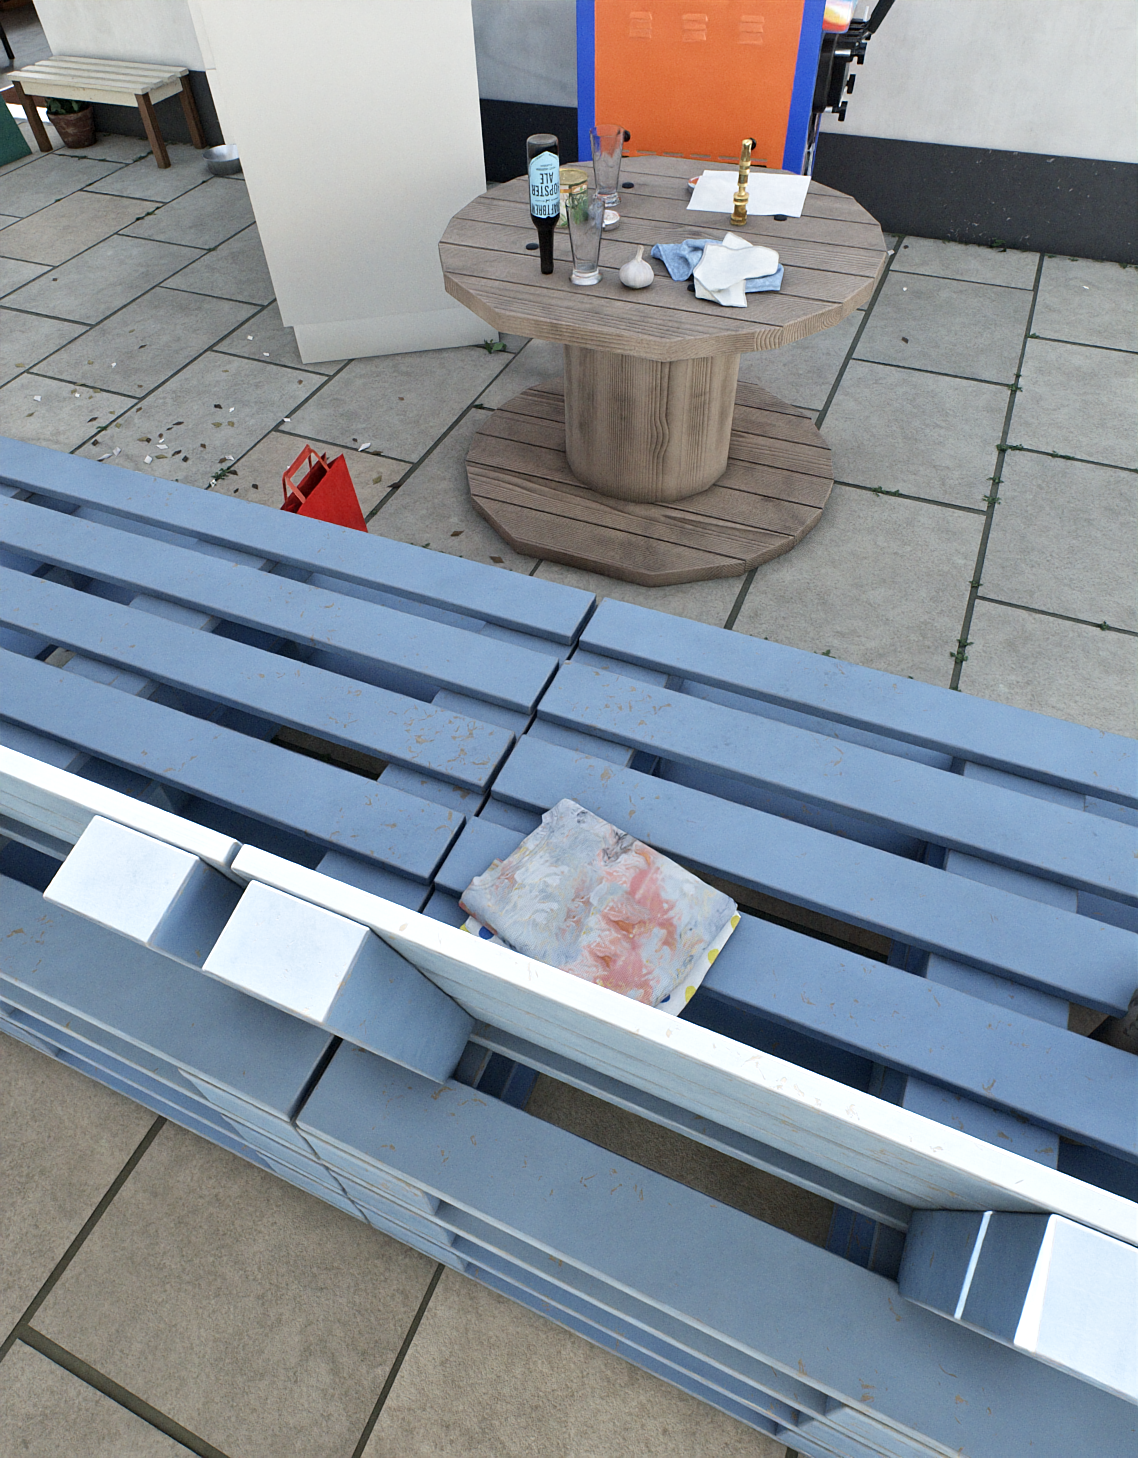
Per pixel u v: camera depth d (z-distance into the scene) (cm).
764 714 133.3
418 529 214.7
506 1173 83.1
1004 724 114.9
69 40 390.6
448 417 246.2
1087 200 282.8
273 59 213.2
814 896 100.2
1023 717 115.5
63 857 107.9
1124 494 212.9
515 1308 112.5
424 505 220.7
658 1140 124.5
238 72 214.0
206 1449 105.0
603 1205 81.1
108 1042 105.1
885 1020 90.9
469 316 265.3
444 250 183.5
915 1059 88.3
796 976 94.2
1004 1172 50.3
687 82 237.1
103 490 156.1
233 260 318.2
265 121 222.1
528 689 122.0
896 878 101.2
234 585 138.4
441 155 233.2
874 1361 73.0
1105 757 110.9
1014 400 241.2
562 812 107.0
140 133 407.9
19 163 392.6
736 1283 76.8
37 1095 131.9
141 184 370.3
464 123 228.7
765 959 95.6
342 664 163.5
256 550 144.8
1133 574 194.9
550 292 169.4
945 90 278.8
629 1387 107.0
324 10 207.8
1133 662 178.3
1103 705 171.5
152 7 364.9
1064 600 190.4
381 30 212.1
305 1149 95.9
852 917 98.9
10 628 136.3
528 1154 84.1
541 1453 103.4
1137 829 104.1
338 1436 105.2
